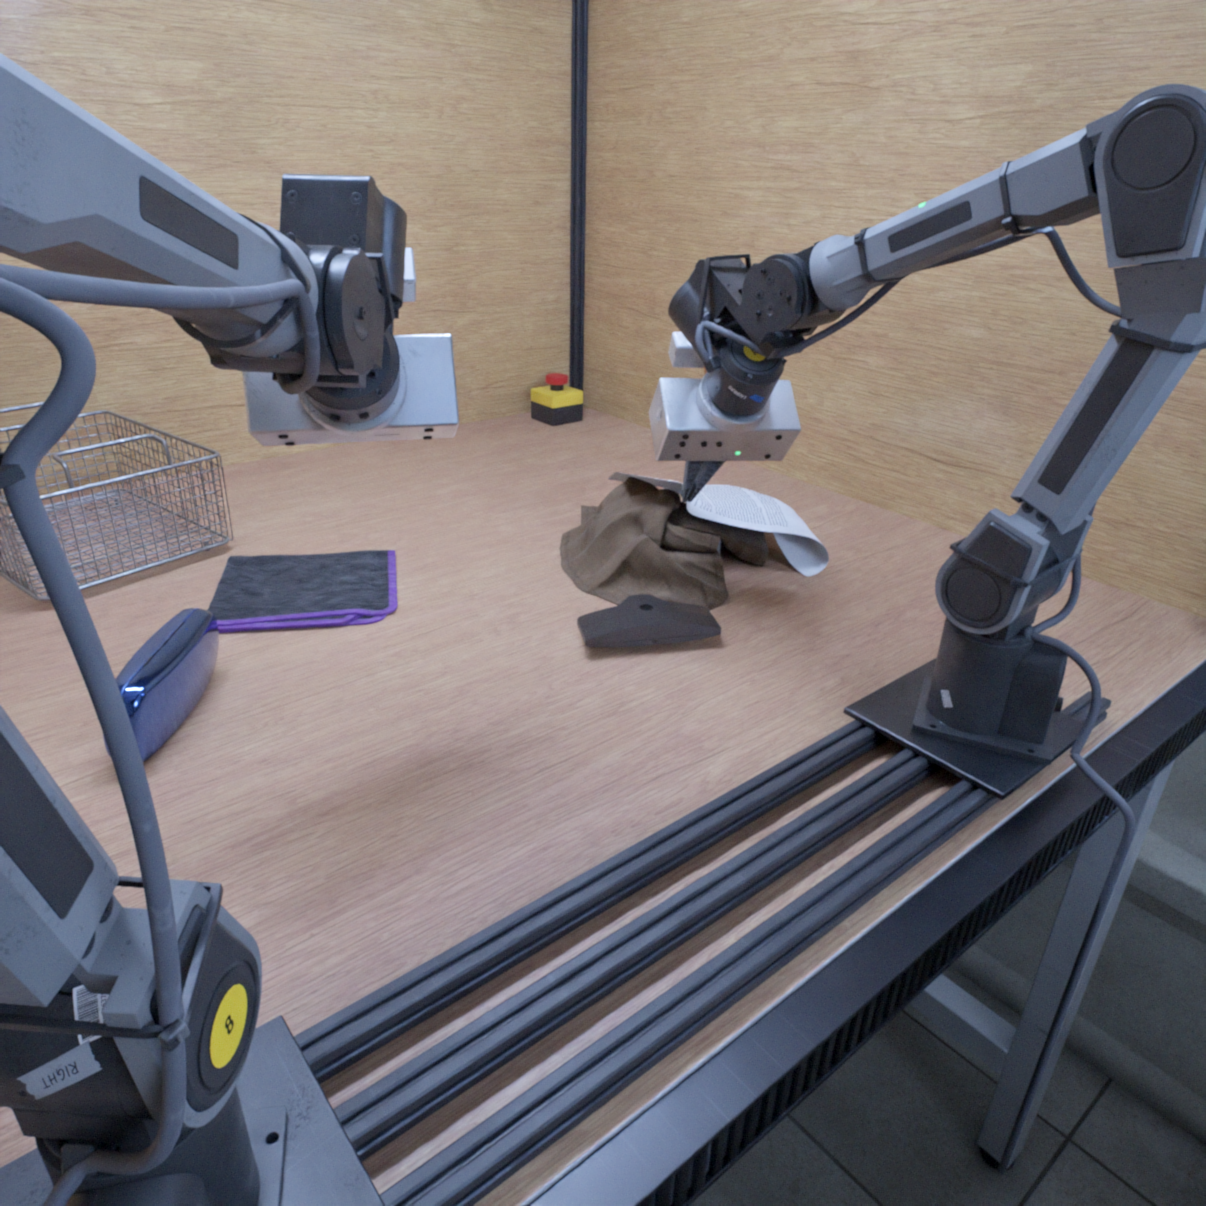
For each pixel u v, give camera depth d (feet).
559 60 4.607
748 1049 1.527
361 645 2.736
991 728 2.192
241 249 1.046
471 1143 1.295
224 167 3.810
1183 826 5.868
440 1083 1.381
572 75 4.670
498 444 4.694
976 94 3.164
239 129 3.793
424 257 4.531
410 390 1.838
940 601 2.116
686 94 4.189
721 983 1.557
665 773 2.196
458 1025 1.545
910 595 3.145
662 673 2.626
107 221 0.797
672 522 3.297
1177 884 4.105
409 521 3.675
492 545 3.467
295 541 3.458
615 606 2.803
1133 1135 4.394
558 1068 1.405
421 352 1.841
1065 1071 4.699
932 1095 4.560
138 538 3.450
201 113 3.684
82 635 0.655
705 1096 1.448
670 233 4.508
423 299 4.611
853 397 3.910
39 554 0.626
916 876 1.896
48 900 0.763
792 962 1.684
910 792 2.151
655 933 1.655
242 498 3.875
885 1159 4.260
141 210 0.844
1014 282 3.235
